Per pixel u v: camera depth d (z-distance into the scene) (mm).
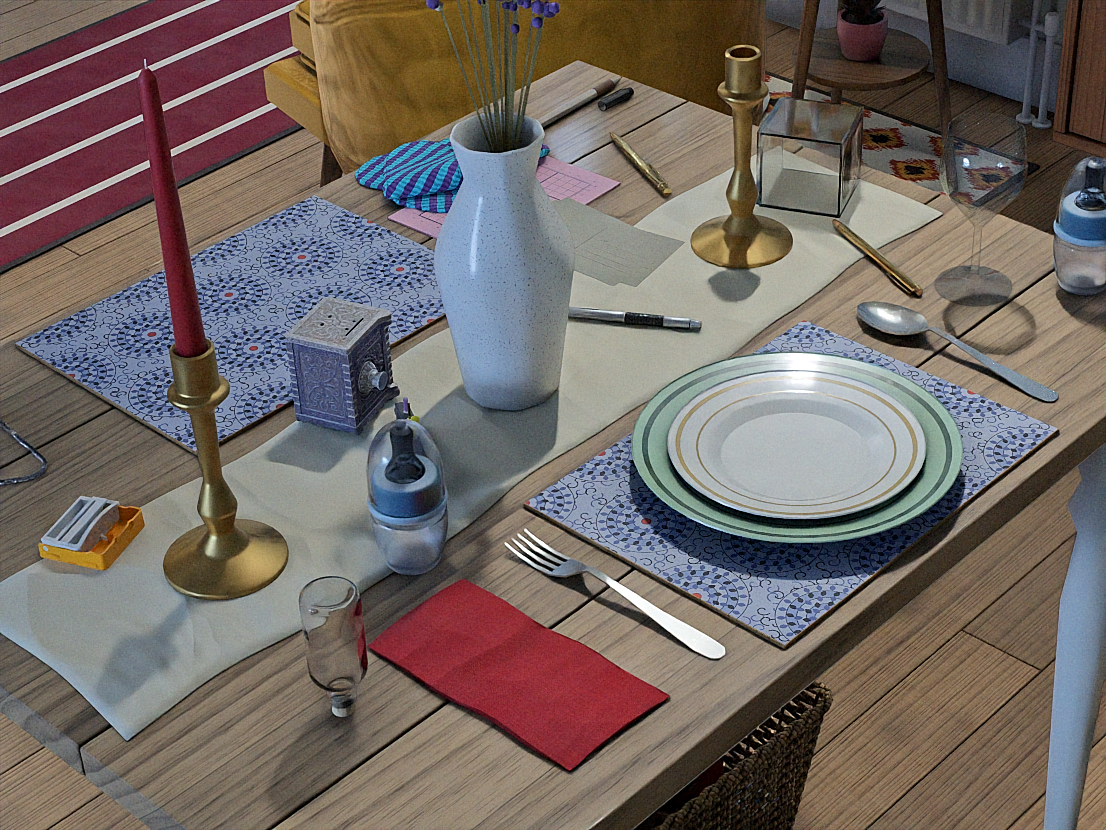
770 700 1446
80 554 1567
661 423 1658
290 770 1390
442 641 1480
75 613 1529
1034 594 2653
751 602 1504
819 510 1556
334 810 1358
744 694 1432
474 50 2701
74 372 1786
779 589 1515
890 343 1779
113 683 1465
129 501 1640
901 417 1646
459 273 1639
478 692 1437
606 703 1422
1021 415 1679
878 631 2608
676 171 2042
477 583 1540
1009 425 1668
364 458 1672
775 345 1776
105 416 1737
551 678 1446
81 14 4237
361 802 1363
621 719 1409
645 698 1426
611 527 1582
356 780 1380
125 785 1388
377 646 1482
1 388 1778
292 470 1662
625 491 1618
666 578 1530
